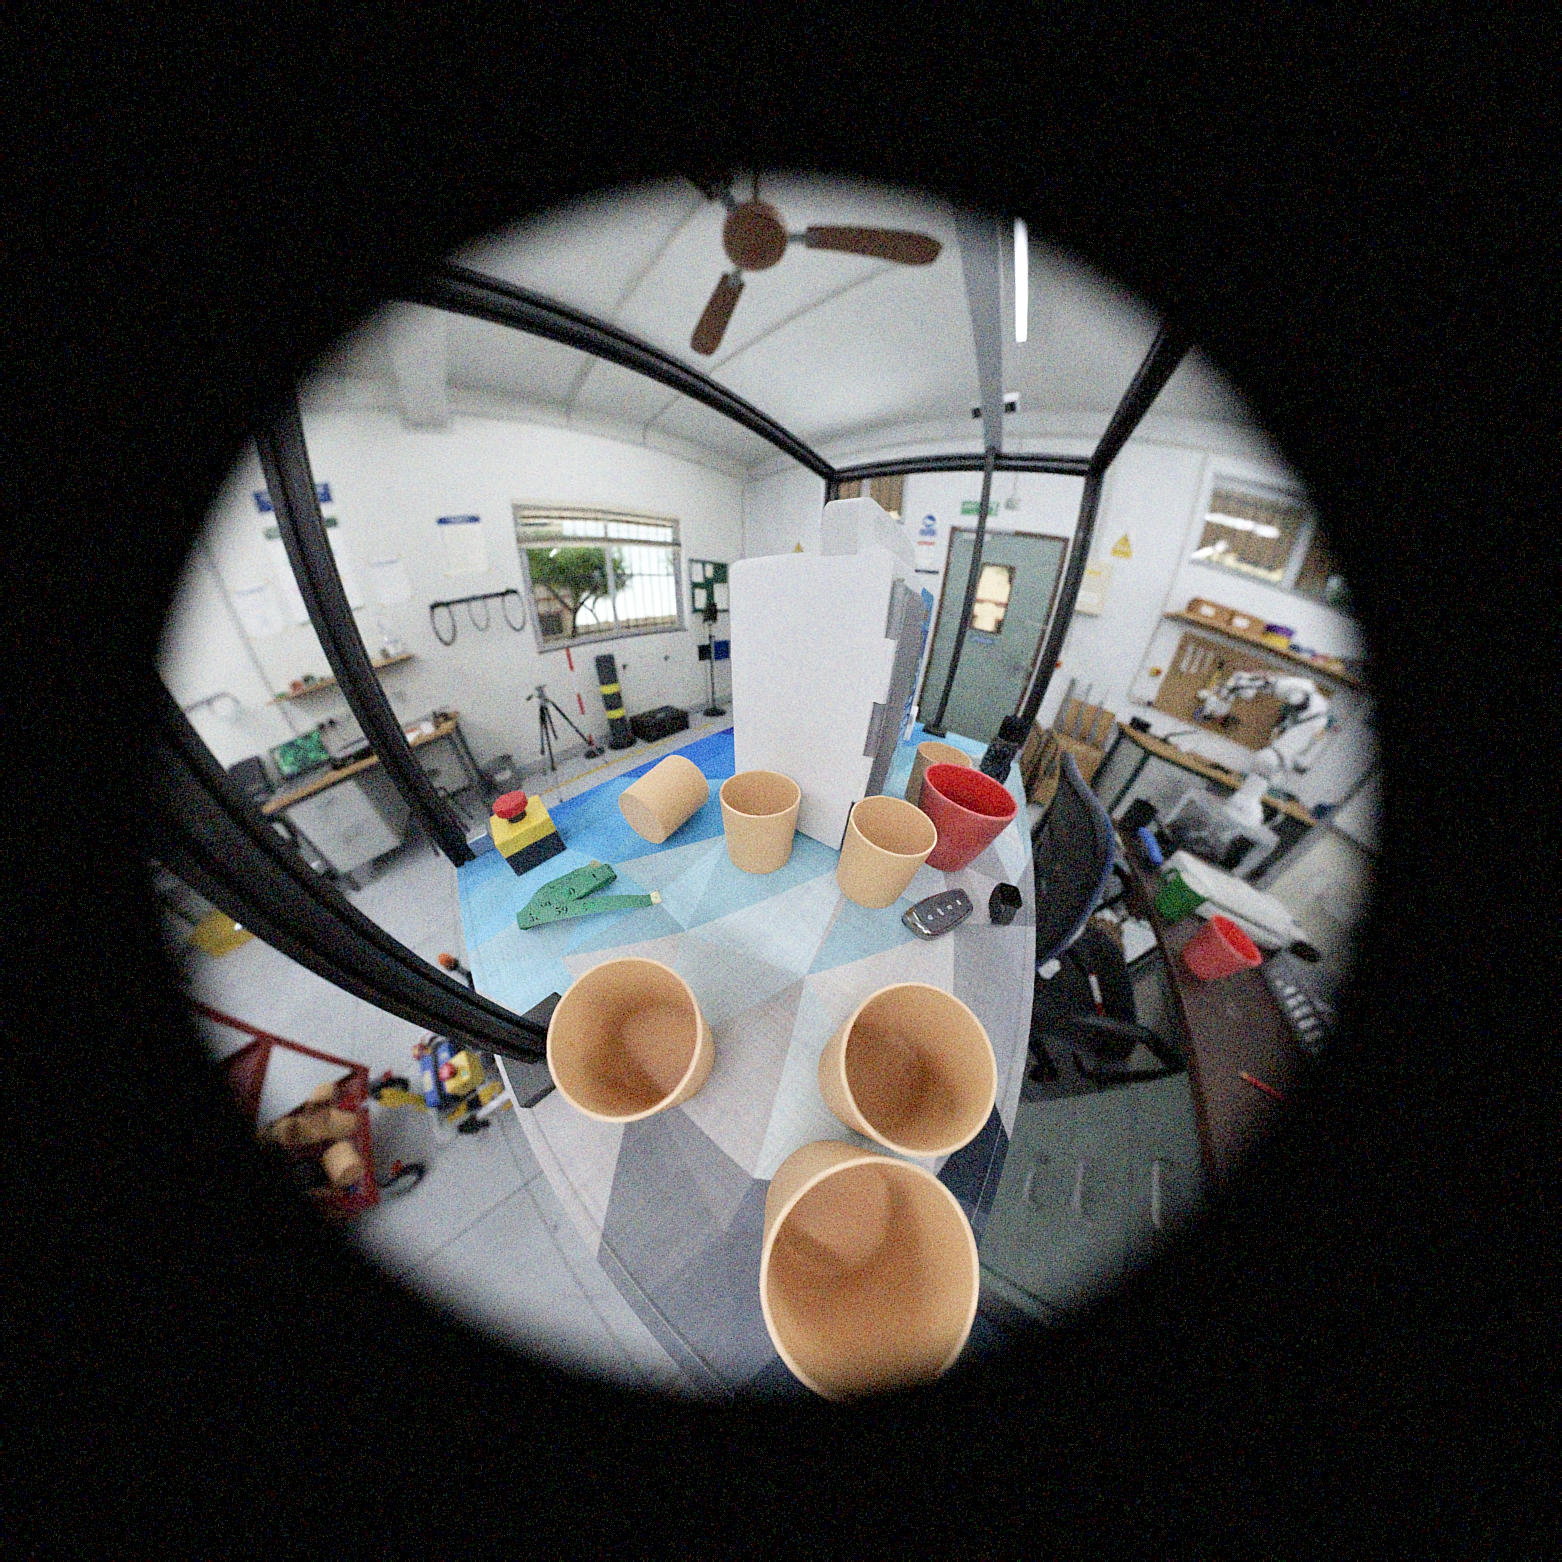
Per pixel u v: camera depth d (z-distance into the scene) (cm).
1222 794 92.2
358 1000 53.4
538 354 58.9
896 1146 6.5
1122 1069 43.3
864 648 19.7
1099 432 65.9
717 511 243.8
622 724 250.9
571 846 31.1
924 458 37.0
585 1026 12.2
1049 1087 49.9
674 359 17.7
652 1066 13.8
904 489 174.7
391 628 101.2
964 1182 7.4
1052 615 148.3
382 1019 52.7
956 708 233.9
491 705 174.3
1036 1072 53.1
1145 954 60.0
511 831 25.2
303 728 73.9
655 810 28.3
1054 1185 17.9
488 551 127.5
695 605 280.5
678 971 20.1
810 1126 11.4
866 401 120.7
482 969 17.3
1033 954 19.1
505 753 195.7
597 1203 6.9
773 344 78.6
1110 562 104.3
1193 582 71.0
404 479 67.7
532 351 55.8
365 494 56.4
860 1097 12.4
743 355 86.9
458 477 89.2
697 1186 8.5
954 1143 6.2
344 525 55.9
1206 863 38.8
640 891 26.5
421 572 101.8
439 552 104.6
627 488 173.0
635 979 14.7
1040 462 25.5
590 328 10.9
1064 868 40.9
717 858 30.8
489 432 85.5
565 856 29.7
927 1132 8.1
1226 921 19.2
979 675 207.8
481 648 153.1
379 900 94.5
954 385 86.8
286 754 60.9
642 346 14.8
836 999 18.4
